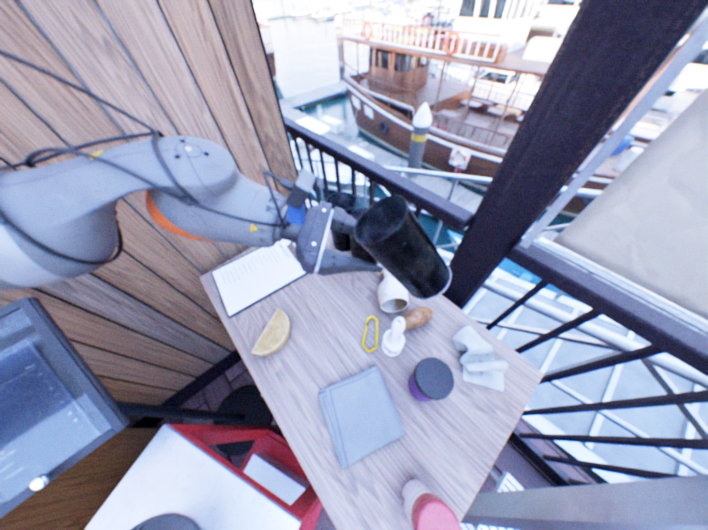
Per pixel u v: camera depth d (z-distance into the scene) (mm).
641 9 245
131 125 502
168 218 304
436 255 392
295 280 763
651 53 256
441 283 418
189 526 397
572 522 322
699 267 314
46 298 576
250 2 516
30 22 355
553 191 410
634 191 326
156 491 436
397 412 527
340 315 683
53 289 576
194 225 311
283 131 742
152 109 510
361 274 773
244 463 922
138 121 267
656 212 319
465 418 515
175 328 912
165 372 1016
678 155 280
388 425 494
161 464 461
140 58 455
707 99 246
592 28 277
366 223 401
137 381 937
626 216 346
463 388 552
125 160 247
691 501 233
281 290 745
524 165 417
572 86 318
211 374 1257
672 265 335
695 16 229
